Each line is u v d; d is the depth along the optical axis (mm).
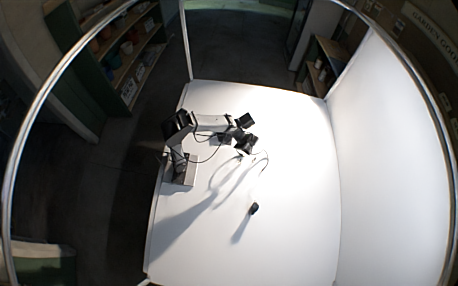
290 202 864
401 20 441
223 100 1141
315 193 886
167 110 1936
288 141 1026
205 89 1181
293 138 1037
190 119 575
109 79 1426
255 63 2375
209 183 898
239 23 3016
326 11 1302
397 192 430
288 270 696
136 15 1479
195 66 2293
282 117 1102
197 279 670
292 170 945
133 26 1892
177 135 544
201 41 2615
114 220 1360
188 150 975
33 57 522
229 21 3046
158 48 2308
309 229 795
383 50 494
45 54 651
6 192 72
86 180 1504
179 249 738
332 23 1422
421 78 276
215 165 943
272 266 710
